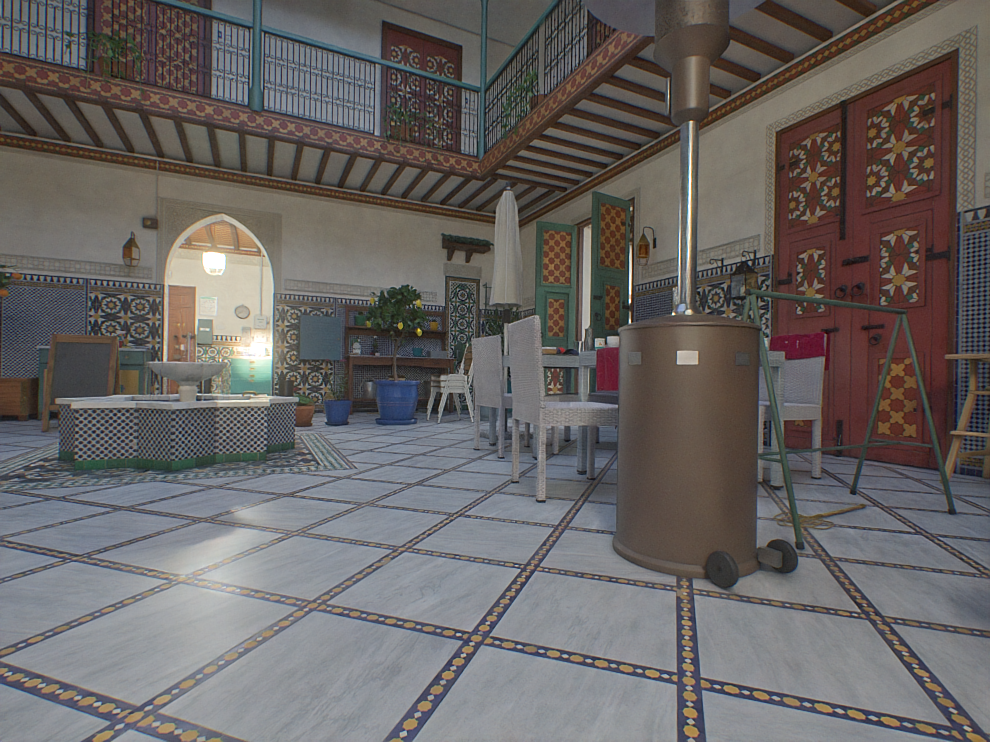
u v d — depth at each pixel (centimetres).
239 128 574.1
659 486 156.6
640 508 161.4
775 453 203.2
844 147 395.7
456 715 88.7
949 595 141.8
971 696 96.3
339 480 280.2
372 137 642.7
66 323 615.3
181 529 189.7
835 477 311.5
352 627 118.7
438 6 786.3
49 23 607.0
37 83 500.0
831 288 404.3
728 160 494.0
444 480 284.7
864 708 92.3
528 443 420.9
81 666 101.5
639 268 606.7
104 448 300.9
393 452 382.5
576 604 132.5
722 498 151.9
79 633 114.1
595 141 602.0
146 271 650.2
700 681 99.8
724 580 142.0
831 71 406.2
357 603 131.1
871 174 379.0
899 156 362.6
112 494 240.9
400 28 787.3
